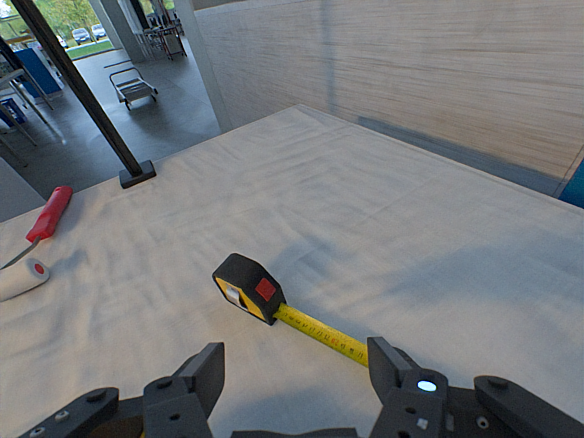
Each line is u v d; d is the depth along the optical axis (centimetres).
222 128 257.8
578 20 39.9
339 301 23.2
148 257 31.9
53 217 39.7
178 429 5.7
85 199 46.0
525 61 47.2
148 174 46.8
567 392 16.1
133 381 21.2
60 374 22.8
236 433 6.5
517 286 21.4
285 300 23.4
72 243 36.9
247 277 20.5
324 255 27.3
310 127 51.5
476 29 51.0
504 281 21.9
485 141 59.3
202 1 174.5
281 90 125.5
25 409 21.1
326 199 34.1
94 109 40.4
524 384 16.7
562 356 17.4
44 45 34.2
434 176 33.6
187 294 26.7
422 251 25.5
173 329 24.1
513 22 46.1
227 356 21.4
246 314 23.9
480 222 26.9
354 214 31.1
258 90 147.1
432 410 6.0
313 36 89.8
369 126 87.7
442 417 5.9
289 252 28.5
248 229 32.5
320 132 49.1
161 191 43.3
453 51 56.1
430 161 36.2
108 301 27.9
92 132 359.4
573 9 39.8
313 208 33.2
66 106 529.0
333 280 24.9
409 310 21.5
